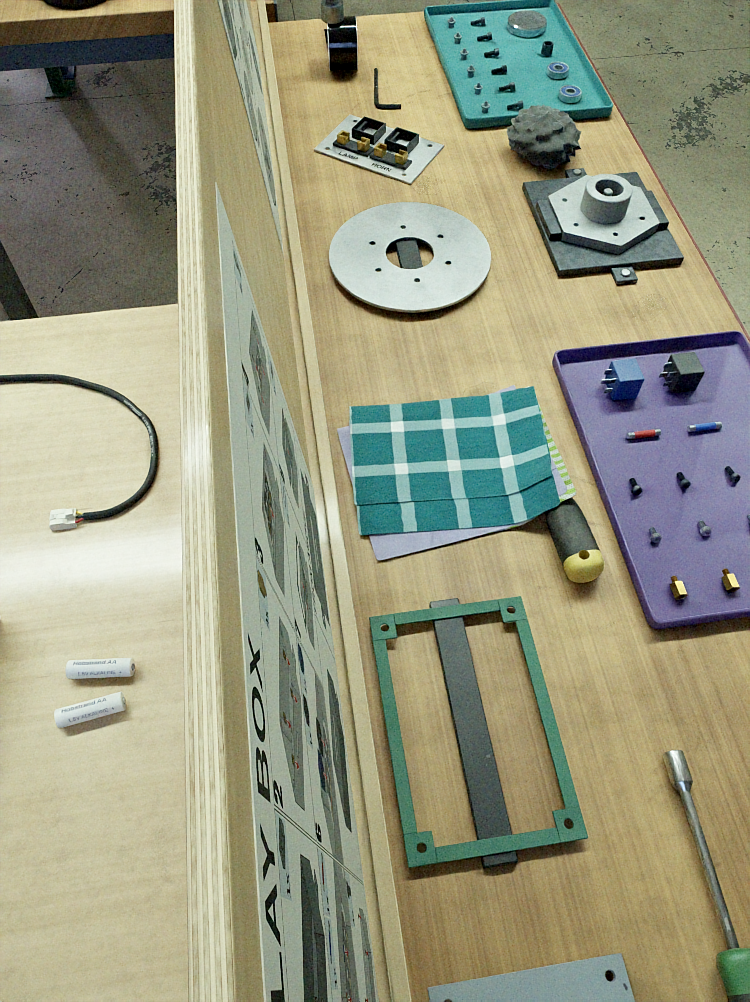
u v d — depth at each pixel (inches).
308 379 28.02
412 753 22.28
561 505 25.67
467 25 44.82
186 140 14.72
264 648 11.77
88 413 29.13
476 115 39.79
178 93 15.63
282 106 40.41
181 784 21.80
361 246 33.66
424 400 29.51
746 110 103.22
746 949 18.86
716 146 98.74
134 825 21.21
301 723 14.04
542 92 40.98
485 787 21.47
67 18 45.58
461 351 30.91
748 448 28.16
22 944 19.65
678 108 103.43
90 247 87.78
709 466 27.71
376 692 23.27
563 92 40.33
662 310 32.21
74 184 94.11
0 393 29.65
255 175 25.88
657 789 21.76
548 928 19.88
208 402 11.19
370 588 25.16
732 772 22.02
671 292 32.81
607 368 30.28
